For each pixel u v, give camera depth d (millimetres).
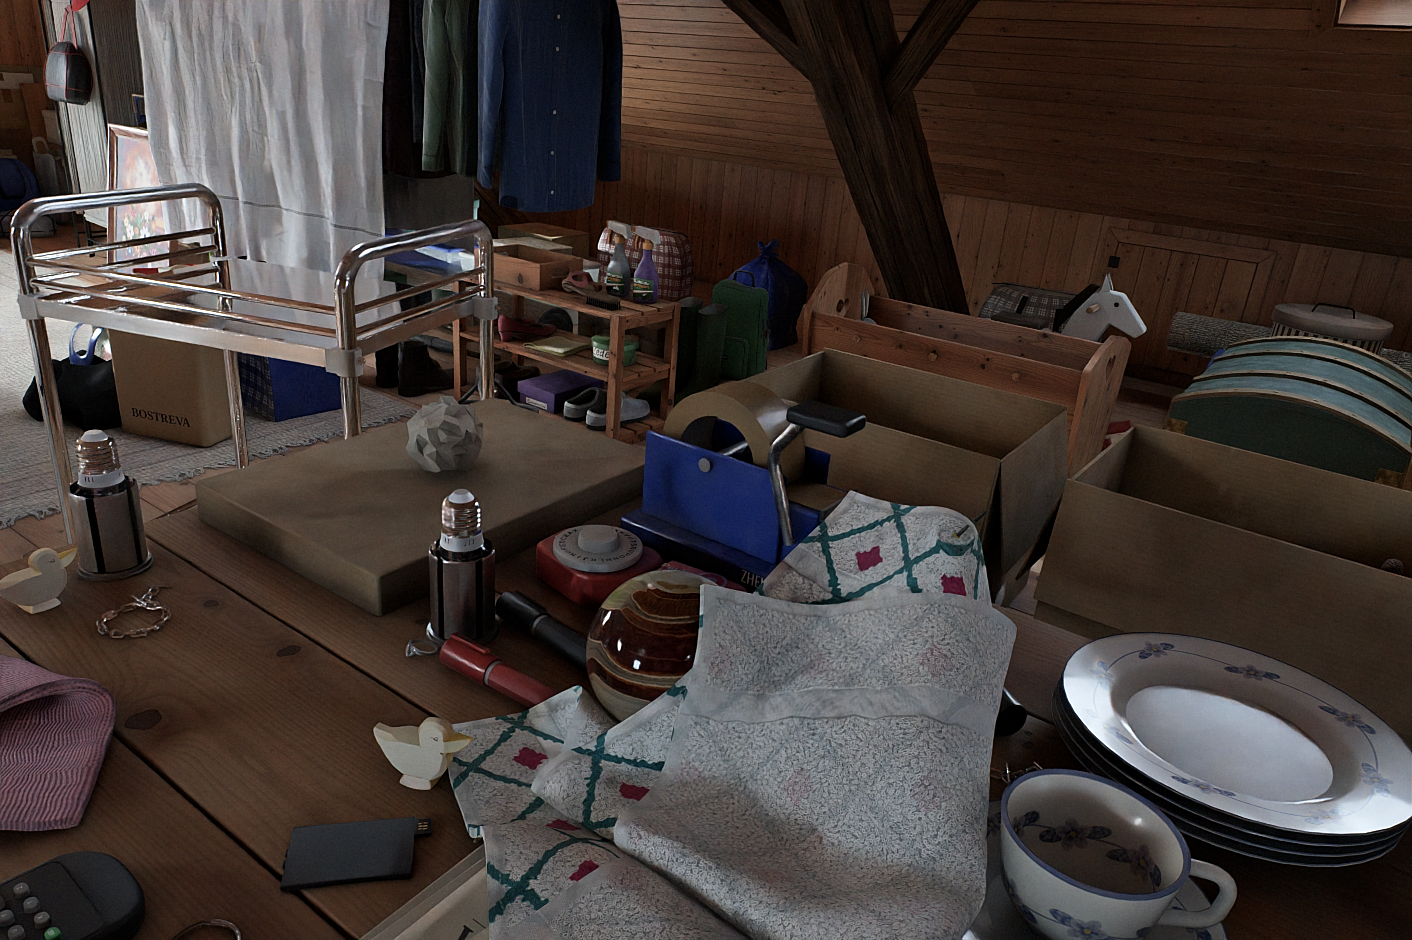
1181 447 1312
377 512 783
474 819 512
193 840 495
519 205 2861
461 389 3300
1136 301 4417
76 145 4871
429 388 3506
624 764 537
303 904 464
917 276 3936
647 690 533
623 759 539
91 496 703
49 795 504
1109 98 3586
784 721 522
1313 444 2246
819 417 682
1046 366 2643
